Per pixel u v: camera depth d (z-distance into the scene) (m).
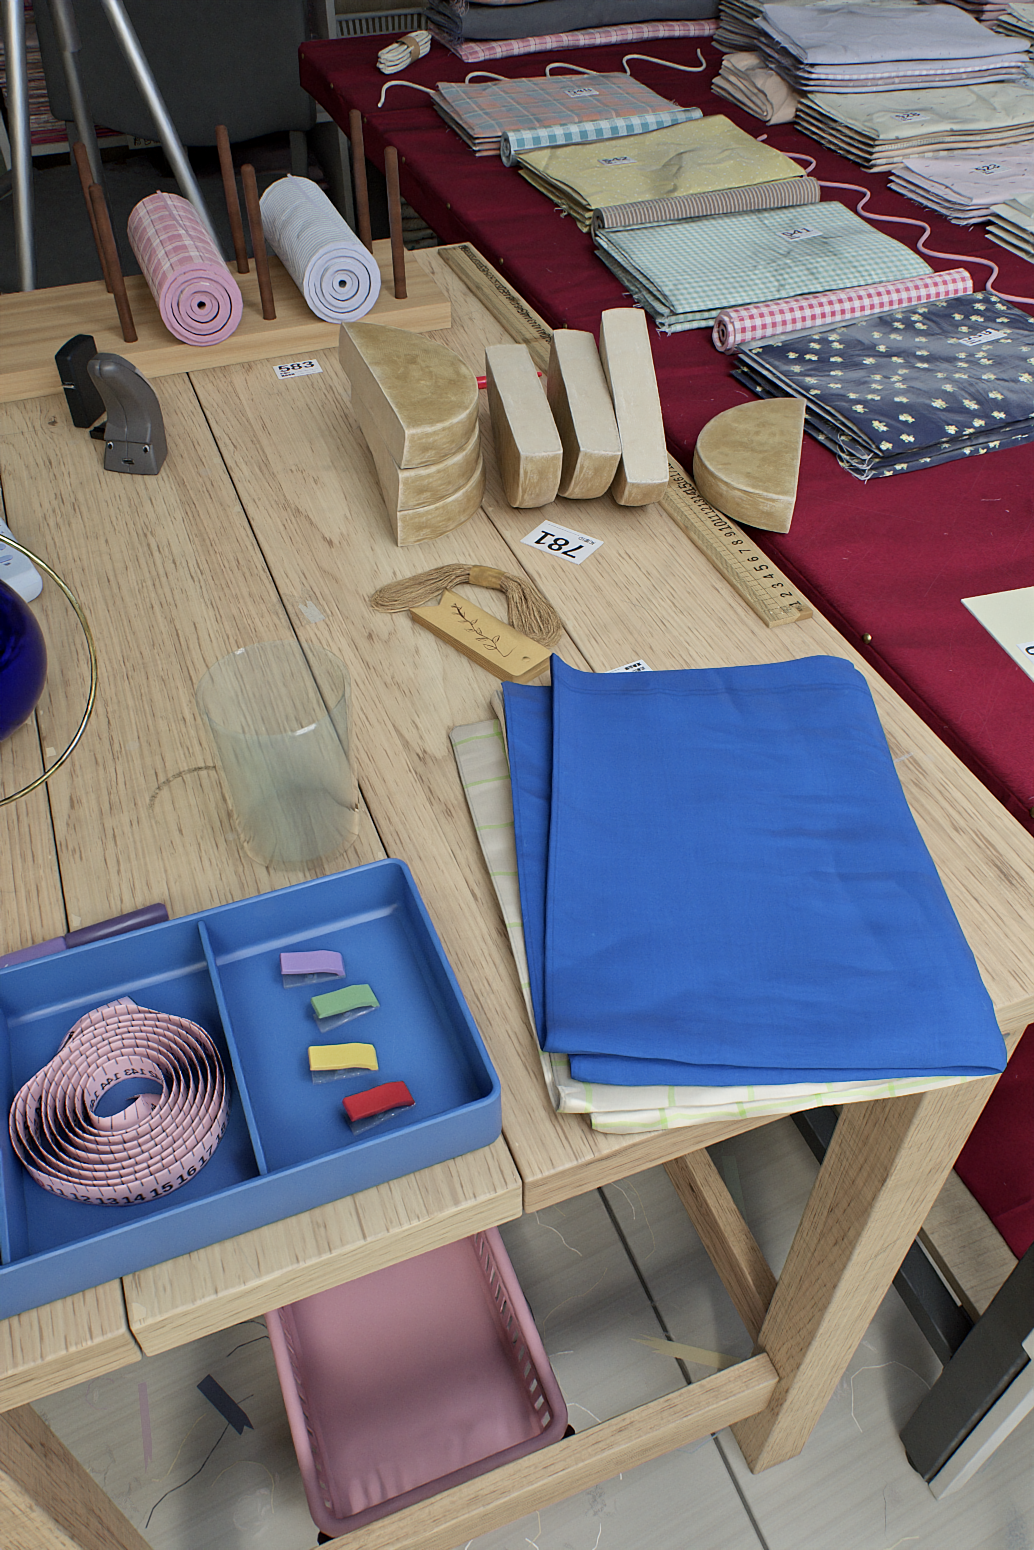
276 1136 0.463
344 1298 1.168
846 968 0.504
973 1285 0.961
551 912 0.522
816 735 0.606
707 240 1.053
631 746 0.602
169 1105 0.458
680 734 0.608
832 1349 0.866
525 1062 0.491
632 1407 1.100
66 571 0.742
